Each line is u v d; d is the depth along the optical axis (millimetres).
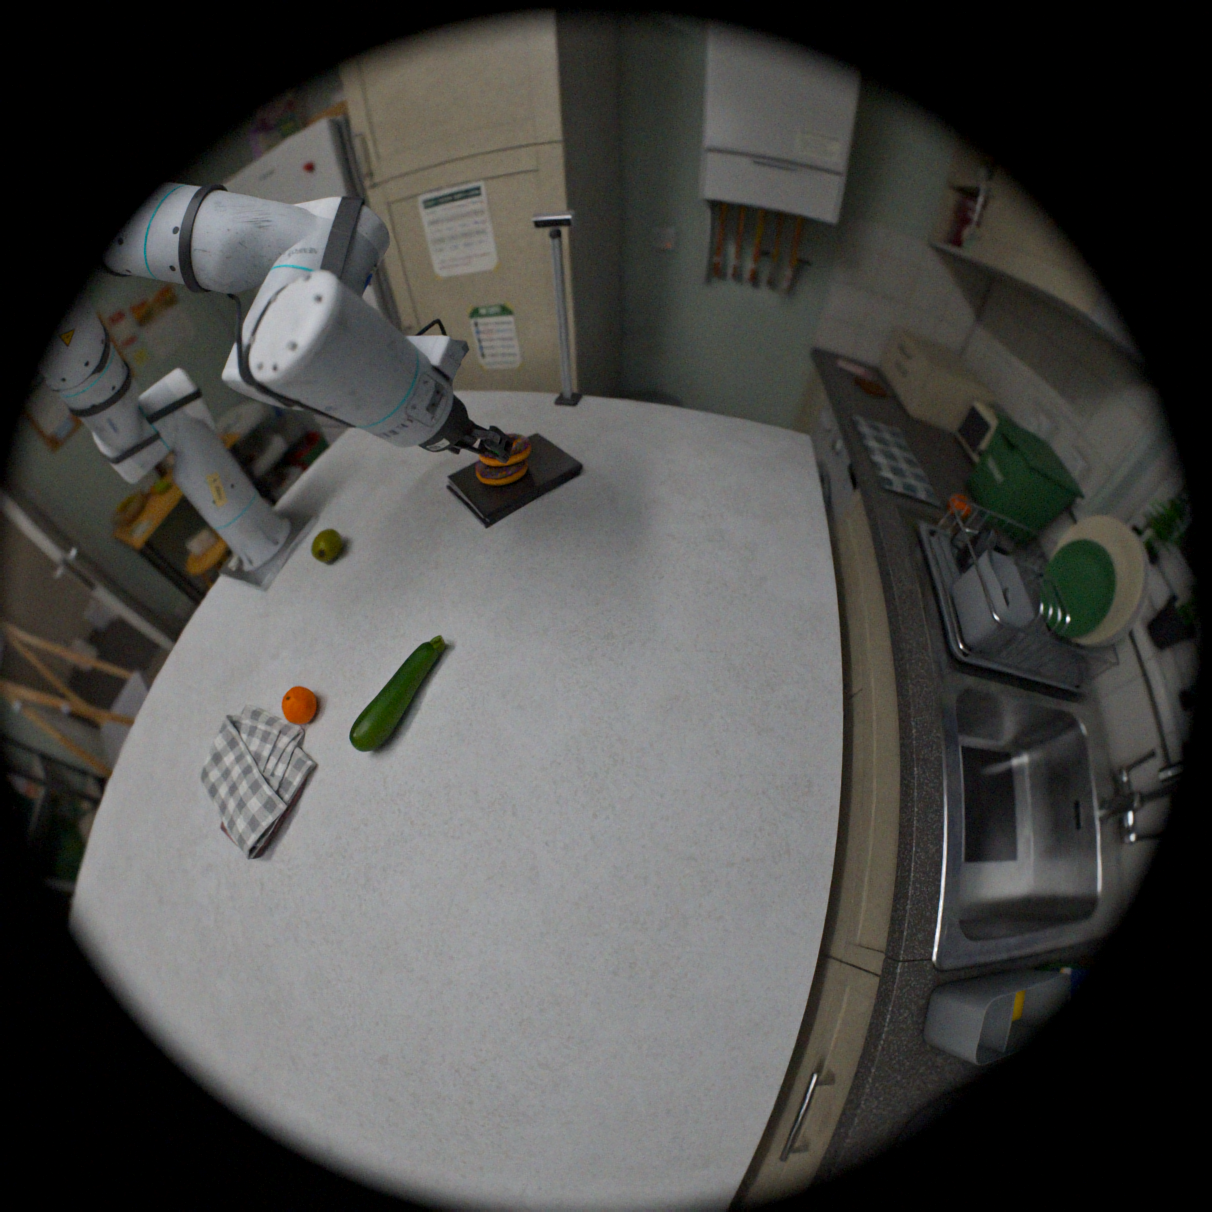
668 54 439
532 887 399
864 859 484
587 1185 171
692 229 970
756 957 339
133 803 402
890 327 997
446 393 349
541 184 596
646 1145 207
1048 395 554
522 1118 232
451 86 373
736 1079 252
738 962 338
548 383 1103
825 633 565
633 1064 276
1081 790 356
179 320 1115
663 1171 181
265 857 395
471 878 404
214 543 1409
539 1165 190
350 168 553
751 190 652
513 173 575
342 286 191
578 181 633
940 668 489
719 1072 261
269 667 562
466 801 455
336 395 243
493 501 705
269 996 283
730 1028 293
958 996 212
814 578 623
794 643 559
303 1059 240
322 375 216
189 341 1240
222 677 551
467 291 878
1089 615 386
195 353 1312
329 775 468
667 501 729
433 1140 201
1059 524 571
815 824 419
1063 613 454
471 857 418
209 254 161
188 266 158
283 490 2018
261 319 190
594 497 739
